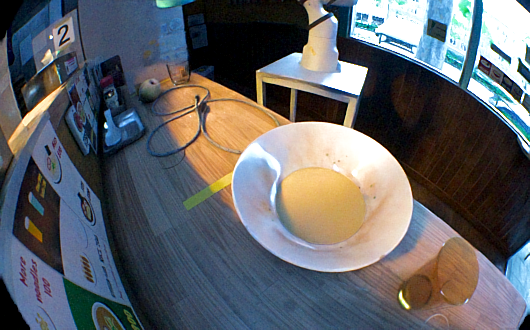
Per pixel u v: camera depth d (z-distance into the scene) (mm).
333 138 285
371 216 220
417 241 215
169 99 516
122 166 318
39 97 165
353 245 188
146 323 130
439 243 205
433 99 1042
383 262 201
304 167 288
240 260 212
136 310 135
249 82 2601
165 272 190
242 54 2410
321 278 195
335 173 280
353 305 167
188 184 294
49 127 112
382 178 238
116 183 286
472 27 519
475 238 932
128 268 183
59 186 110
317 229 217
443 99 974
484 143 796
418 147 1313
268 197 244
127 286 158
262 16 1812
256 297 180
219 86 561
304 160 289
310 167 288
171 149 354
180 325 144
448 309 125
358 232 210
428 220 237
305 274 200
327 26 595
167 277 186
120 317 92
